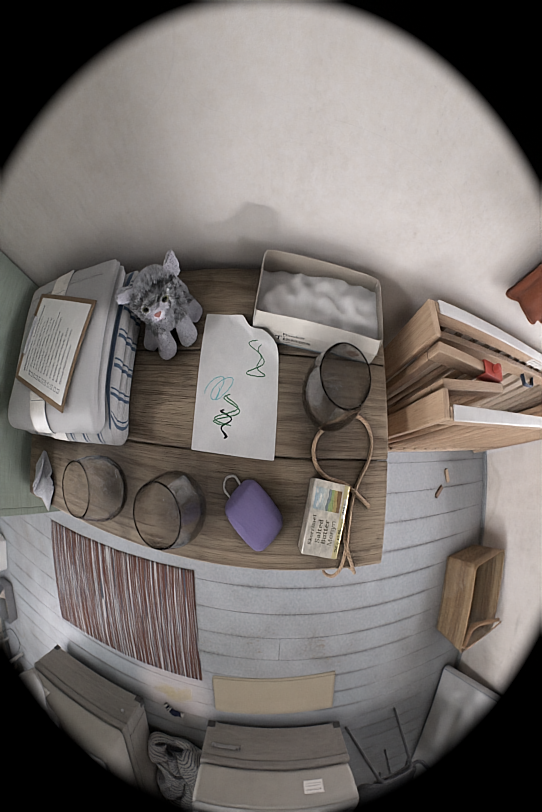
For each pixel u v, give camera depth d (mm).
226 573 1138
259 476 398
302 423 412
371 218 327
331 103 170
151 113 171
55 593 1028
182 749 783
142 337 438
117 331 371
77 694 634
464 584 881
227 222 373
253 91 166
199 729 902
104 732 514
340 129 201
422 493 1205
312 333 382
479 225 238
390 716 900
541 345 419
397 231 334
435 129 149
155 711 912
